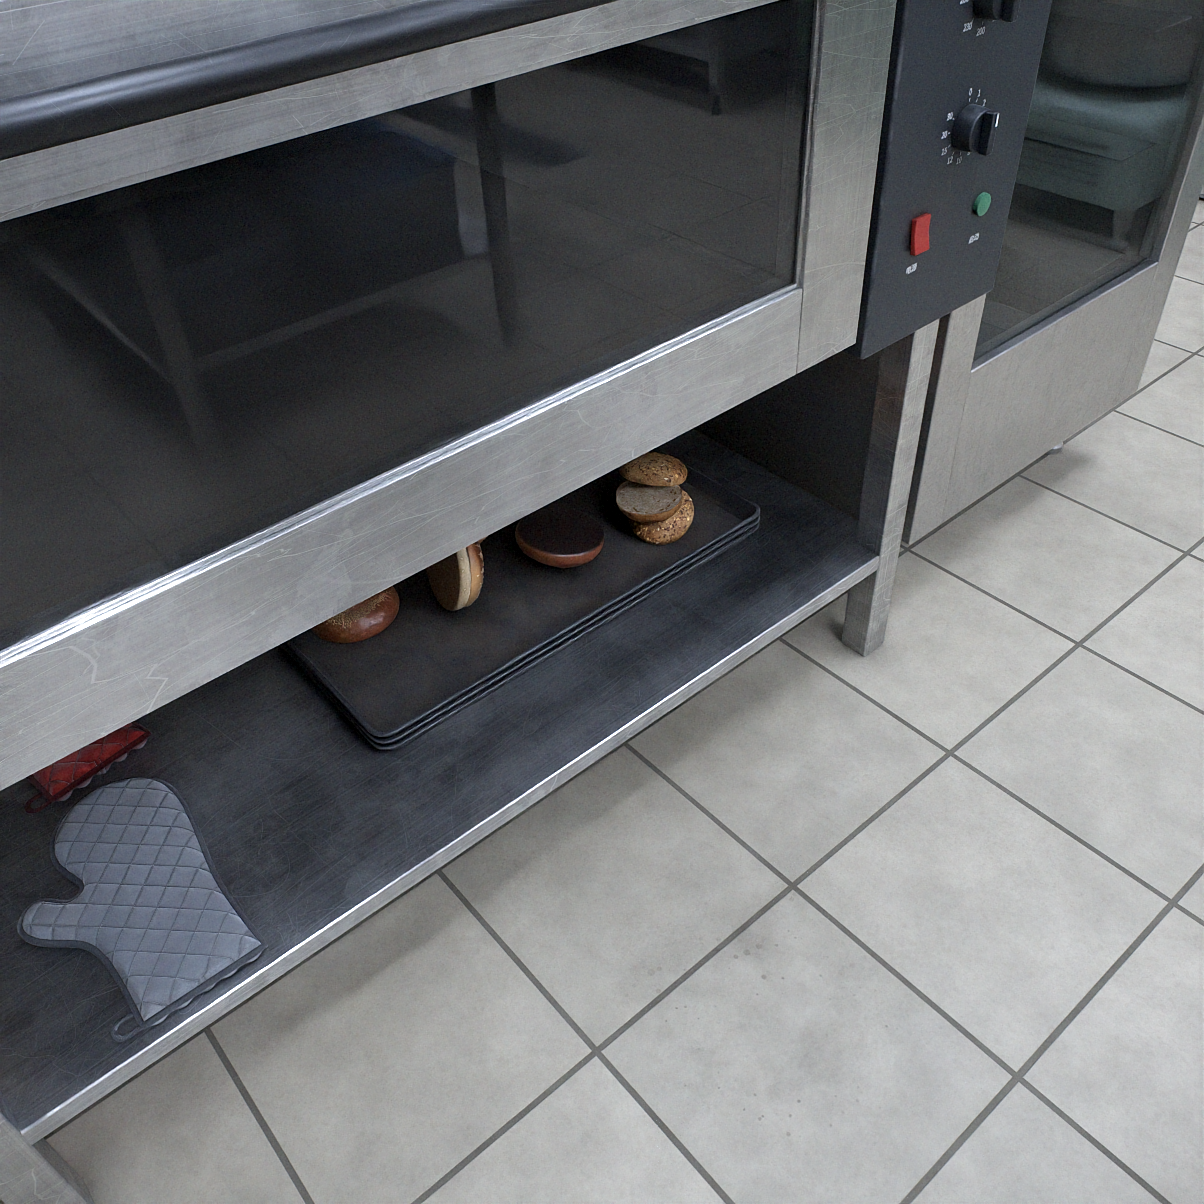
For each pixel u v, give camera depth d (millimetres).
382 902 1068
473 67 631
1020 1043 1098
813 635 1568
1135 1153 1013
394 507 756
